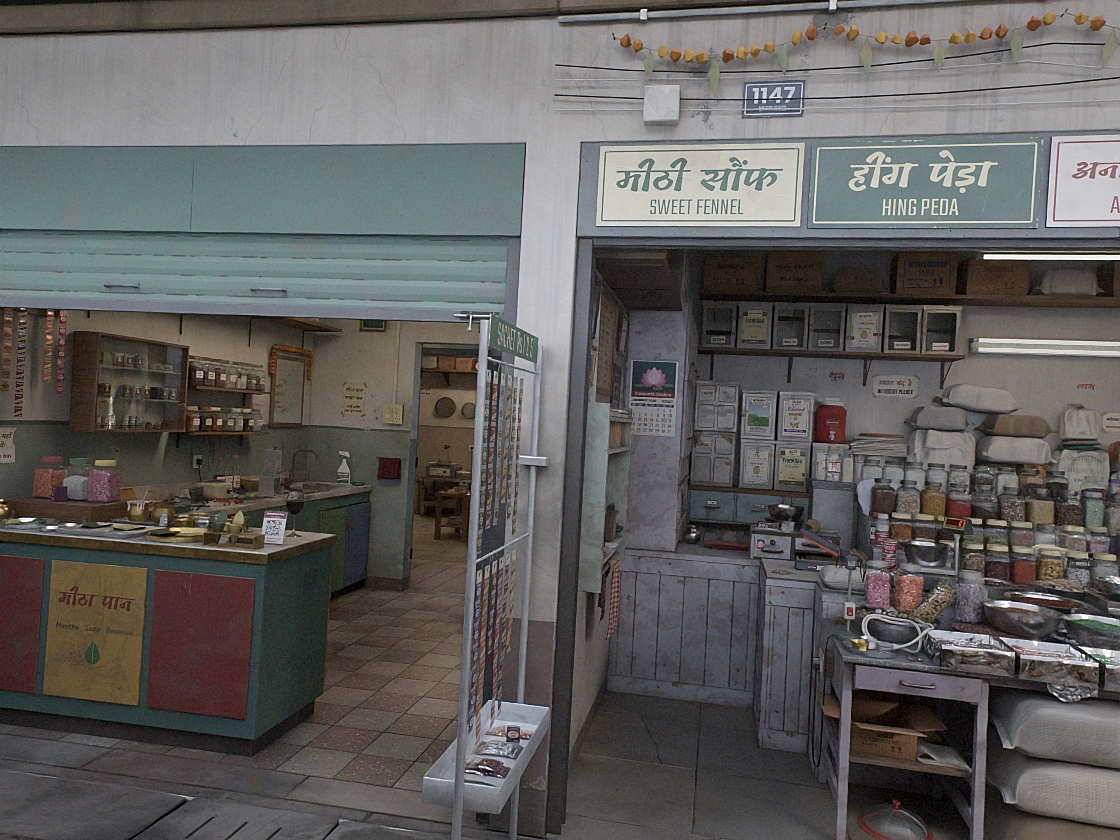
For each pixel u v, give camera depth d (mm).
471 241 3027
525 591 2860
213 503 4973
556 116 2915
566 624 2914
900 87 2687
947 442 5621
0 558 3638
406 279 3076
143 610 3496
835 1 2706
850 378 6034
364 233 3056
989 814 3029
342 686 4334
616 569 3661
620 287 3780
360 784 3217
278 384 6331
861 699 3320
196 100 3200
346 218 3071
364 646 5086
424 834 2866
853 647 2986
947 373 5772
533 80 2934
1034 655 2845
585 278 2919
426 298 3057
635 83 2860
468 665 2191
